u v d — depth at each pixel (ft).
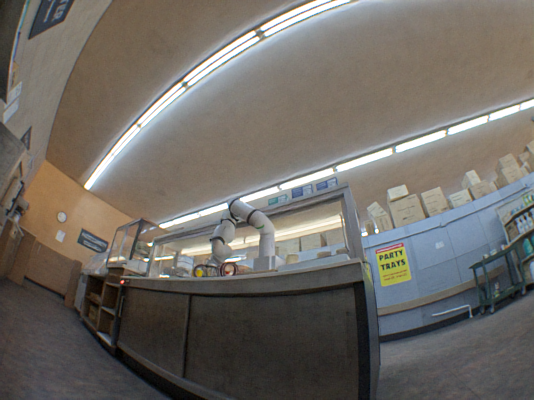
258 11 5.664
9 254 3.839
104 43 5.770
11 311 1.801
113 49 6.136
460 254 7.750
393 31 5.587
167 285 3.445
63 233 12.028
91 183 13.883
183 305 3.263
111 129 9.903
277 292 2.414
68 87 7.028
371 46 6.352
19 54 1.789
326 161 12.088
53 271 7.283
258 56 7.207
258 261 2.925
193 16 5.666
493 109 6.856
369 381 1.275
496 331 2.243
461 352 2.489
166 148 11.394
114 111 8.913
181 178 13.733
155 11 5.217
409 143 10.008
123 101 8.494
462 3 3.276
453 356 2.537
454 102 7.483
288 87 8.352
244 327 2.582
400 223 11.900
